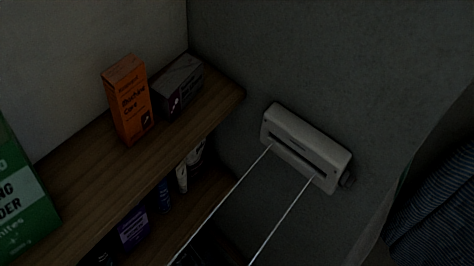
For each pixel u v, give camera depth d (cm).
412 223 104.8
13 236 53.1
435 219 98.9
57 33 59.5
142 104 66.8
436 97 48.4
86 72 68.1
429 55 46.5
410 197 102.1
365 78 54.8
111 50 70.5
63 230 58.7
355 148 63.2
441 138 97.4
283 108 71.3
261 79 73.7
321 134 66.6
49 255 56.1
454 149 96.6
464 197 89.9
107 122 74.2
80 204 61.8
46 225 56.9
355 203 70.0
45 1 55.4
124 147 69.7
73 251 56.4
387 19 48.1
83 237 57.8
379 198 64.6
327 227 81.0
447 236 98.7
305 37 59.8
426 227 102.4
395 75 50.9
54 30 58.8
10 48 54.5
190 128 72.3
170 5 78.1
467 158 84.7
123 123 64.7
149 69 82.2
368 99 56.2
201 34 82.7
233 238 129.1
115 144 70.2
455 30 43.5
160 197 90.9
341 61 56.6
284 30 62.6
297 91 67.3
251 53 72.2
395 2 46.3
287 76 67.5
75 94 68.4
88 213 60.6
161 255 89.2
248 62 74.3
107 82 59.7
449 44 44.5
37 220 54.9
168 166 66.5
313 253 91.2
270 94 73.8
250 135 87.1
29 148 65.8
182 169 94.7
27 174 48.9
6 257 54.3
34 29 56.1
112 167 66.6
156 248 90.5
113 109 64.7
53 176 65.8
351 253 89.9
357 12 50.7
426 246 106.1
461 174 87.2
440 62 46.0
